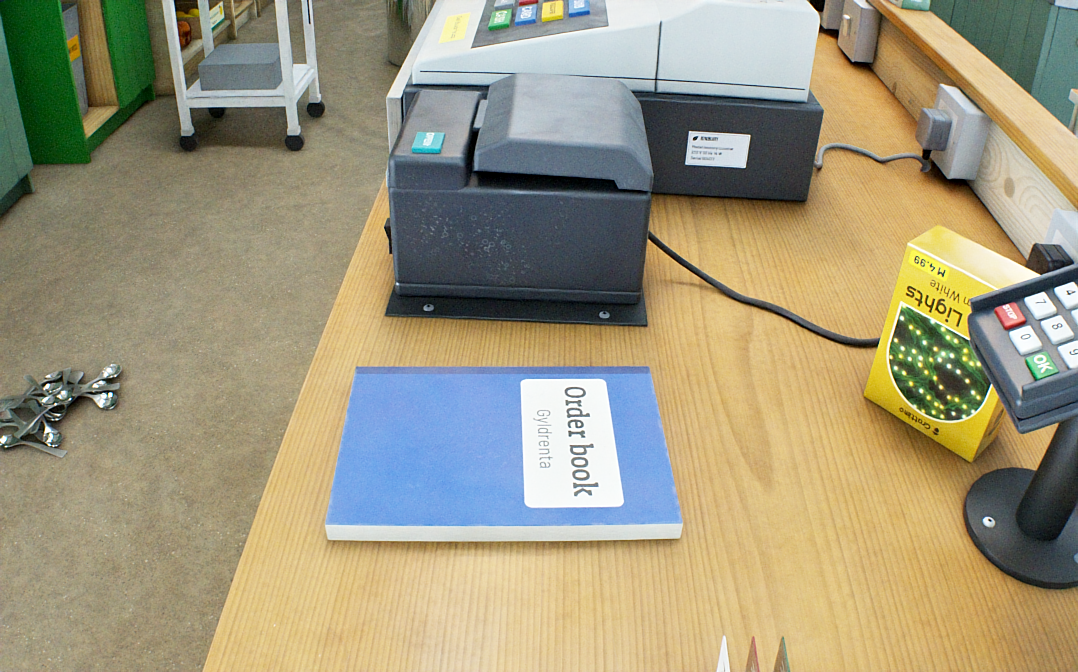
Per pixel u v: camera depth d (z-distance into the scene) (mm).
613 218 666
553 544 515
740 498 547
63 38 2789
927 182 936
